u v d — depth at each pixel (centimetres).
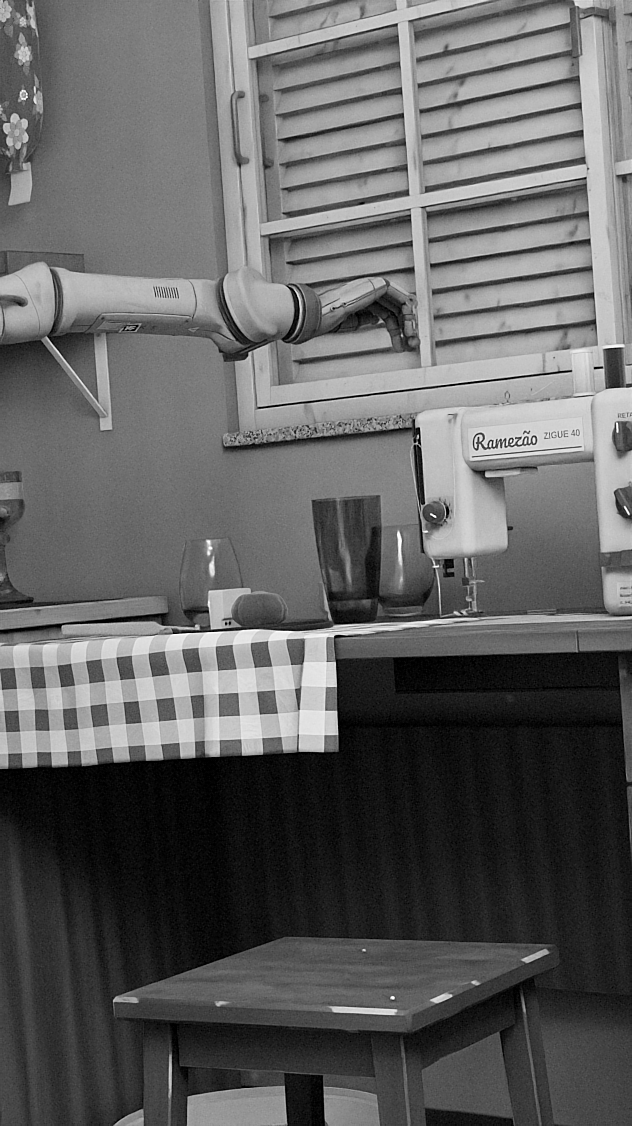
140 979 305.9
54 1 340.1
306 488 315.2
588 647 224.5
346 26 310.3
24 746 273.5
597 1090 290.9
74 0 337.6
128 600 324.0
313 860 307.5
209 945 316.5
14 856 289.7
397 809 298.3
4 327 230.1
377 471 307.5
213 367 324.5
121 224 334.1
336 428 309.5
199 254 325.1
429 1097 307.6
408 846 297.5
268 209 321.5
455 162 301.0
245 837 314.8
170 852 311.4
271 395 321.6
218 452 324.8
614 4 290.1
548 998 294.8
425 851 295.8
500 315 304.7
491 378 298.4
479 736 289.6
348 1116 302.8
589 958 281.1
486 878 290.1
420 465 264.2
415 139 304.4
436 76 307.9
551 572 291.1
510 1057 223.6
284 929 311.3
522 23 299.6
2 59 334.9
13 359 349.5
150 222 330.5
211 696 253.7
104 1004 300.6
